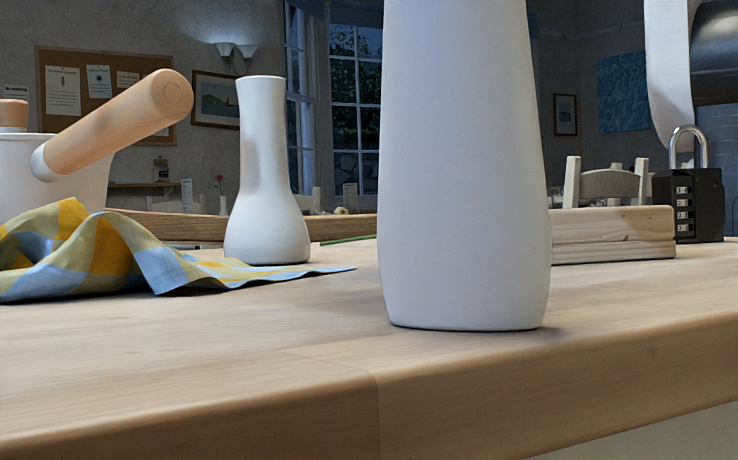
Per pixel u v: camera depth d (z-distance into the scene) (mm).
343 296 371
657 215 522
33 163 685
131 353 237
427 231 257
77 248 393
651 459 292
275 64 6346
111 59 5606
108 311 346
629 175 2399
